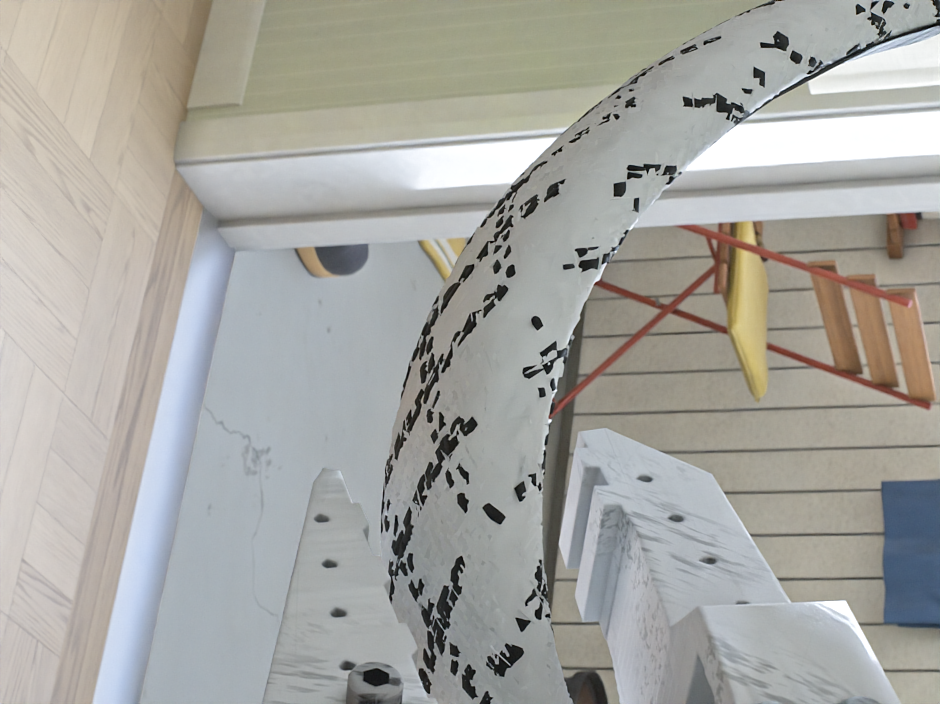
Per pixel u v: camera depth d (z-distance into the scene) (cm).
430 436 24.1
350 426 299.3
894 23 27.4
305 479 282.1
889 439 384.7
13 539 206.6
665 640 21.8
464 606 23.2
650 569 22.7
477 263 25.0
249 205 251.7
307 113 241.9
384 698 19.8
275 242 256.6
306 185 245.8
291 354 278.9
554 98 231.0
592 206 24.5
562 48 236.2
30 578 209.6
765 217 238.4
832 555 376.1
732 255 357.5
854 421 389.0
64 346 218.4
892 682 359.6
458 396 23.8
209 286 252.9
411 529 24.2
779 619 20.4
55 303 216.9
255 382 266.9
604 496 24.3
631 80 26.5
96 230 226.3
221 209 253.4
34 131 213.7
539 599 23.1
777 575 377.6
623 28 234.8
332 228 251.7
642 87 25.7
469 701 23.3
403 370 322.4
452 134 233.6
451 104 235.4
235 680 257.2
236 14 255.4
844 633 20.3
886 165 225.5
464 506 23.3
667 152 25.1
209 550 251.5
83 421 221.9
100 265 227.0
